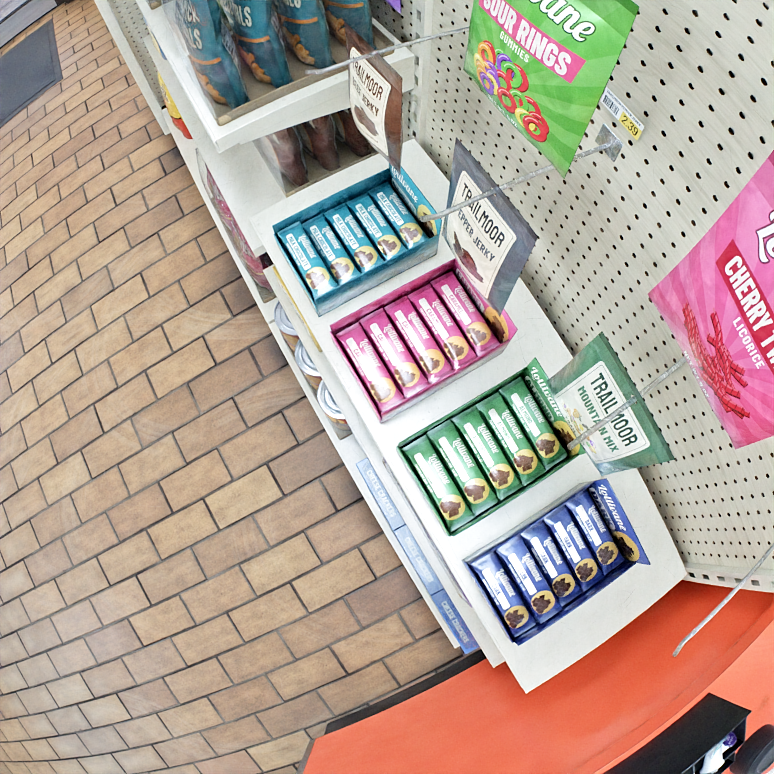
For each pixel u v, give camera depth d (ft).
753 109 0.883
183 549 4.514
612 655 2.602
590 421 1.602
